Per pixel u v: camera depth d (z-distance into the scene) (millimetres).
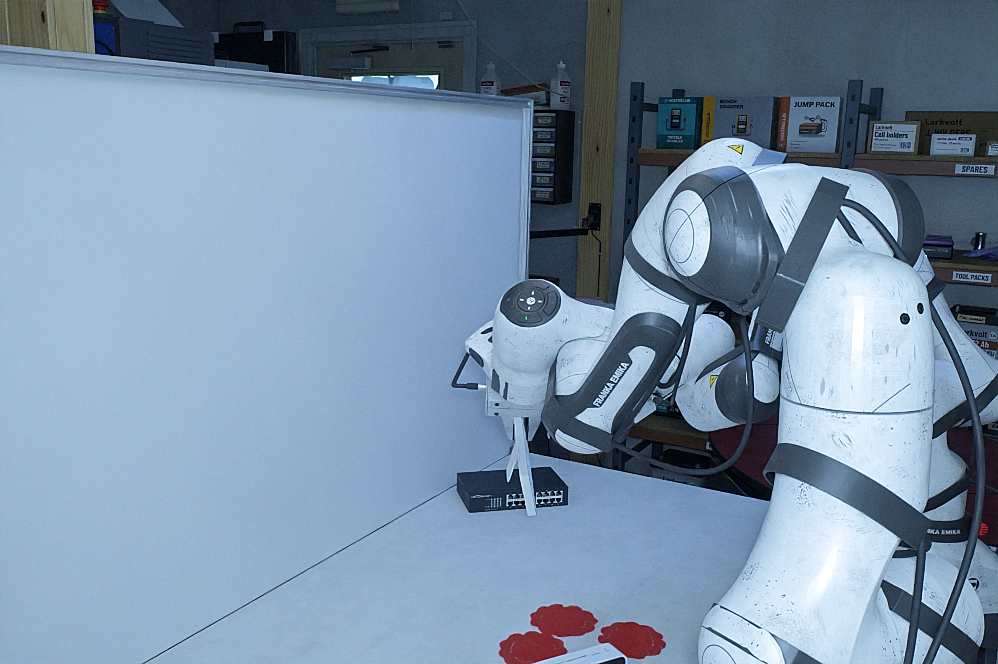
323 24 4745
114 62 1187
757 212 702
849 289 666
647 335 924
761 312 716
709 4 3770
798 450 693
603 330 1090
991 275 2979
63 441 1206
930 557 775
